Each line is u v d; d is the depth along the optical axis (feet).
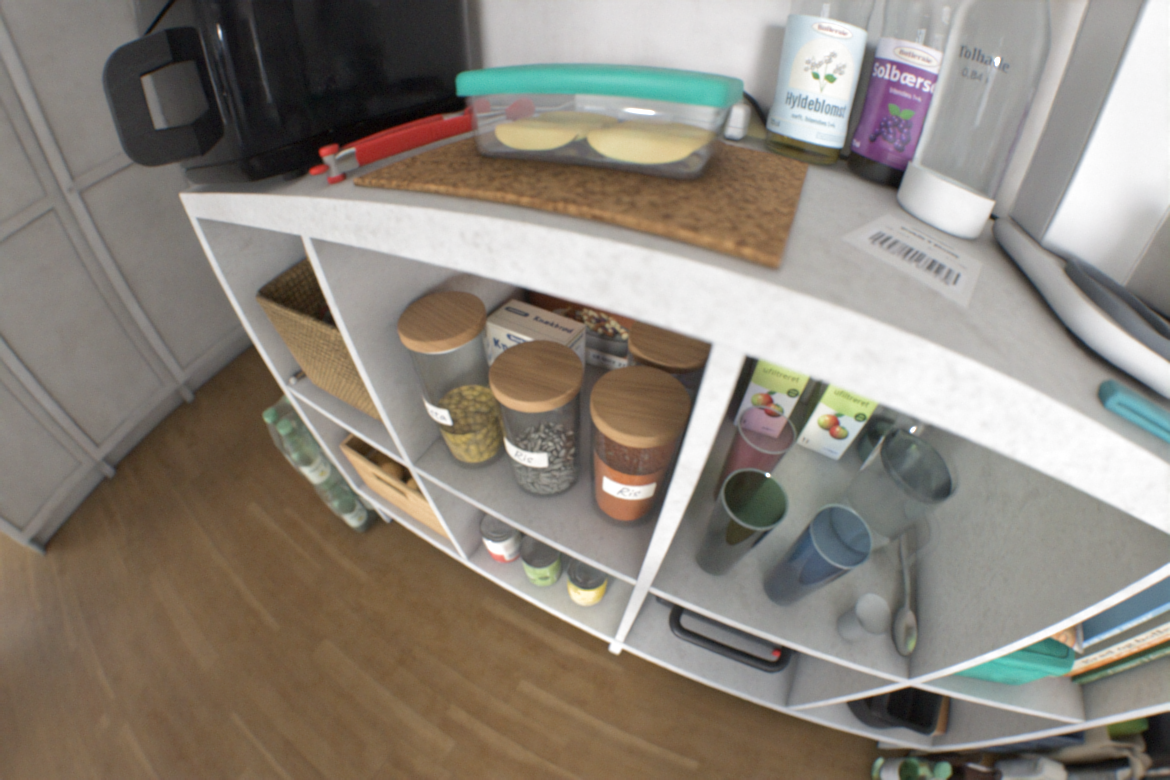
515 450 1.457
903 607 1.271
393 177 0.811
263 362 5.061
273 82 0.726
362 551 3.259
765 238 0.569
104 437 3.286
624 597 2.454
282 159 0.879
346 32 0.805
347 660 2.588
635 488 1.343
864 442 1.762
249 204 0.993
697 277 0.552
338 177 0.886
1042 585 0.675
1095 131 0.399
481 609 2.984
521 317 1.852
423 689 2.509
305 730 2.146
